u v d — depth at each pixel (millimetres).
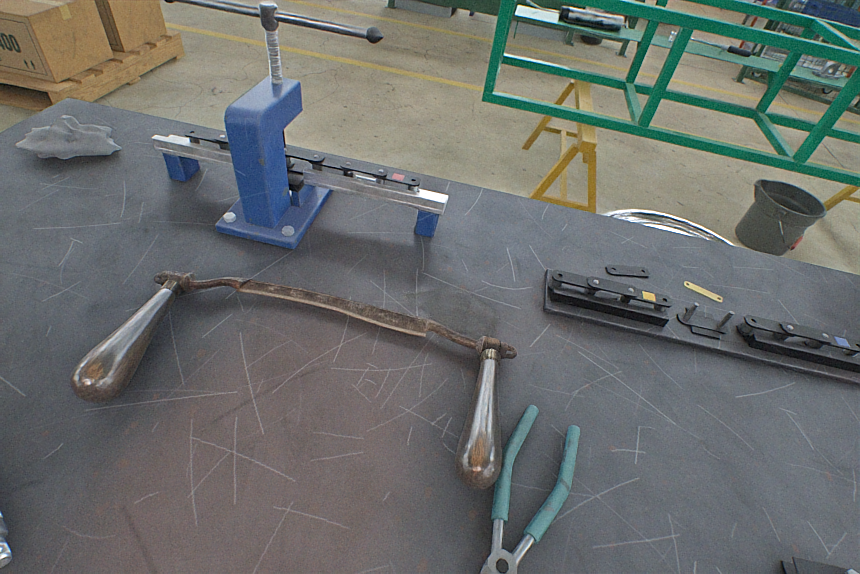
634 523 367
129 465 348
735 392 476
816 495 404
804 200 2164
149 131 677
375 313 472
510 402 433
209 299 471
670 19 1537
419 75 3166
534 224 637
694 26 1536
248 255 523
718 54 2092
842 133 2109
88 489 332
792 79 3983
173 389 397
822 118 1670
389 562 326
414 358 454
